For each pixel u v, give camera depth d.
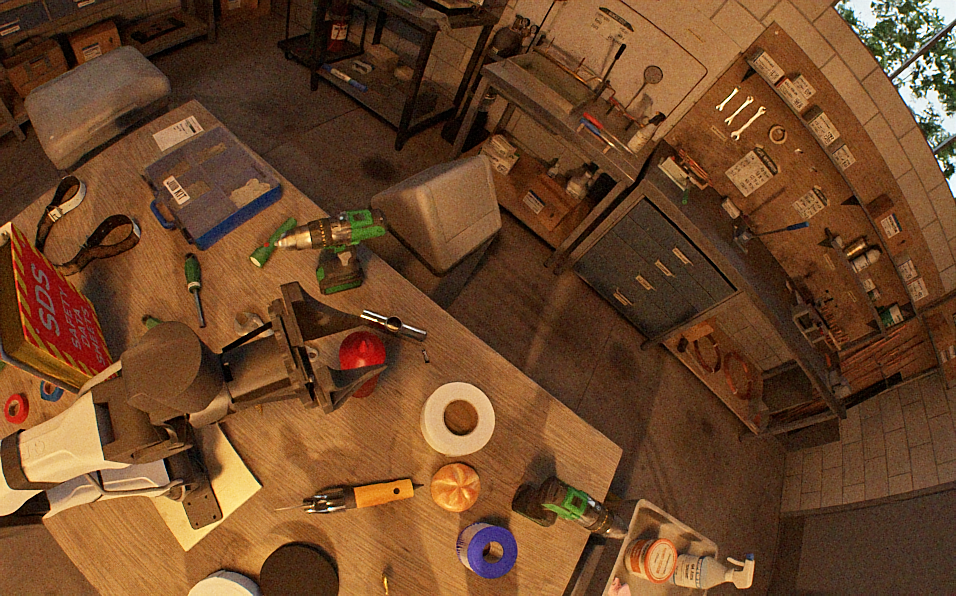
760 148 1.561
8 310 0.198
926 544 0.996
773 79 1.189
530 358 1.870
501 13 1.718
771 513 2.218
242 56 1.910
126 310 0.510
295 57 2.128
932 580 0.828
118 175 0.580
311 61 1.936
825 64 1.066
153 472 0.323
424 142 2.252
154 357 0.168
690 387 2.345
